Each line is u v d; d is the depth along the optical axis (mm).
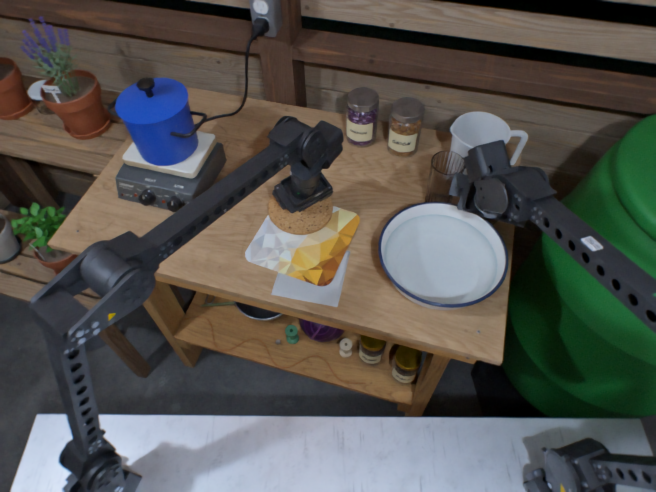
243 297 1005
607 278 604
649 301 550
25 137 1392
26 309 1978
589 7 3114
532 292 1142
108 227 1109
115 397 1754
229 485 934
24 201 2259
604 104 1073
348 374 1487
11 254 1523
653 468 616
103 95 1488
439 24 1128
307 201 999
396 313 959
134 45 1455
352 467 946
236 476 943
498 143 807
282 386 1757
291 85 1287
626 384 1021
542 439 964
